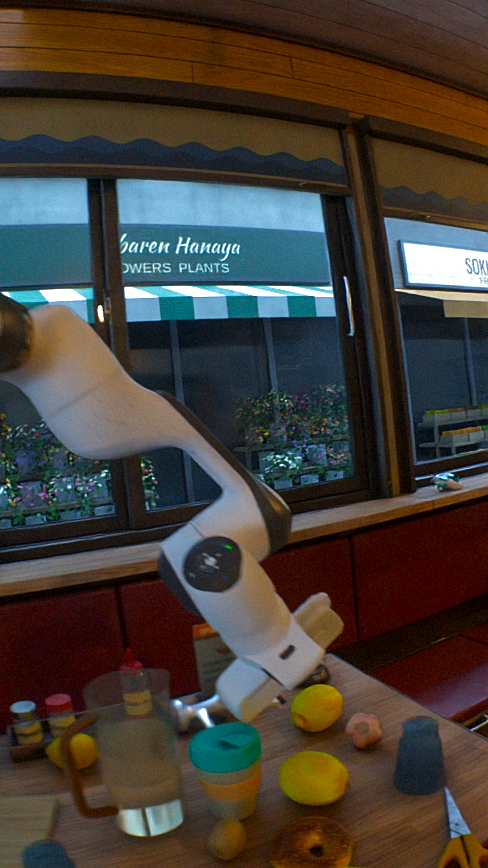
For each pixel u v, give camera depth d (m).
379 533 1.610
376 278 1.713
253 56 1.565
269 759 0.742
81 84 1.276
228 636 0.618
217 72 1.511
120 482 1.430
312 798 0.596
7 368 0.523
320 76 1.667
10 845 0.532
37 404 0.594
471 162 1.918
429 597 1.688
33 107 1.265
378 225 1.699
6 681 1.167
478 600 1.832
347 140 1.653
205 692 0.934
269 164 1.543
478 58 1.749
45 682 1.205
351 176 1.651
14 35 1.260
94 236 1.420
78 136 1.315
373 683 0.943
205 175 1.449
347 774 0.621
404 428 1.703
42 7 1.284
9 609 1.183
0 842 0.536
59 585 1.127
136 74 1.406
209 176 1.454
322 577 1.524
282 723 0.844
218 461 0.664
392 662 1.553
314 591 1.512
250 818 0.606
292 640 0.631
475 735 0.717
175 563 0.643
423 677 1.421
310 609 0.717
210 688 0.937
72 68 1.330
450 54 1.733
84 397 0.580
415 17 1.519
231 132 1.496
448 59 1.772
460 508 1.758
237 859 0.530
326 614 0.719
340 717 0.840
